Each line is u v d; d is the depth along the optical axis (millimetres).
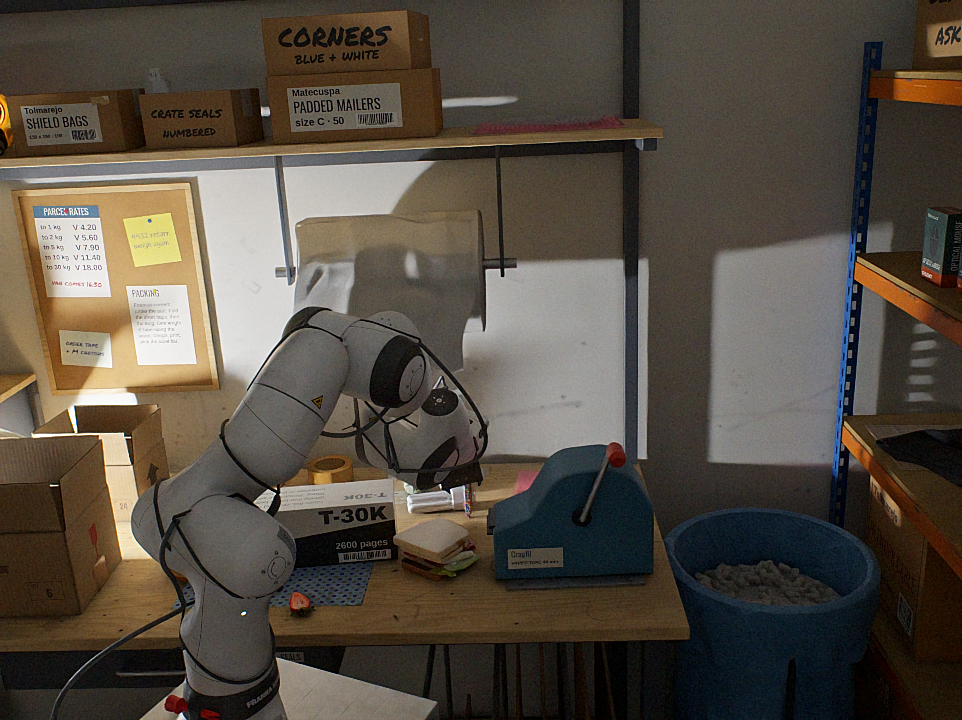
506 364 2135
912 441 1939
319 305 1779
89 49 1955
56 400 2207
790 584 1967
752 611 1692
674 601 1601
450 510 1972
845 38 1890
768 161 1971
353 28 1630
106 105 1679
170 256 2077
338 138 1677
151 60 1957
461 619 1580
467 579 1703
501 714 2434
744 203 2000
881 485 1870
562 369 2133
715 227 2019
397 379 1251
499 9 1899
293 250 2071
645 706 1637
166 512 1126
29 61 1967
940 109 1925
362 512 1745
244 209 2047
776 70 1914
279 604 1652
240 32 1932
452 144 1649
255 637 1152
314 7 1912
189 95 1678
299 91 1653
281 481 1185
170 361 2154
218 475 1152
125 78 1970
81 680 1674
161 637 1574
